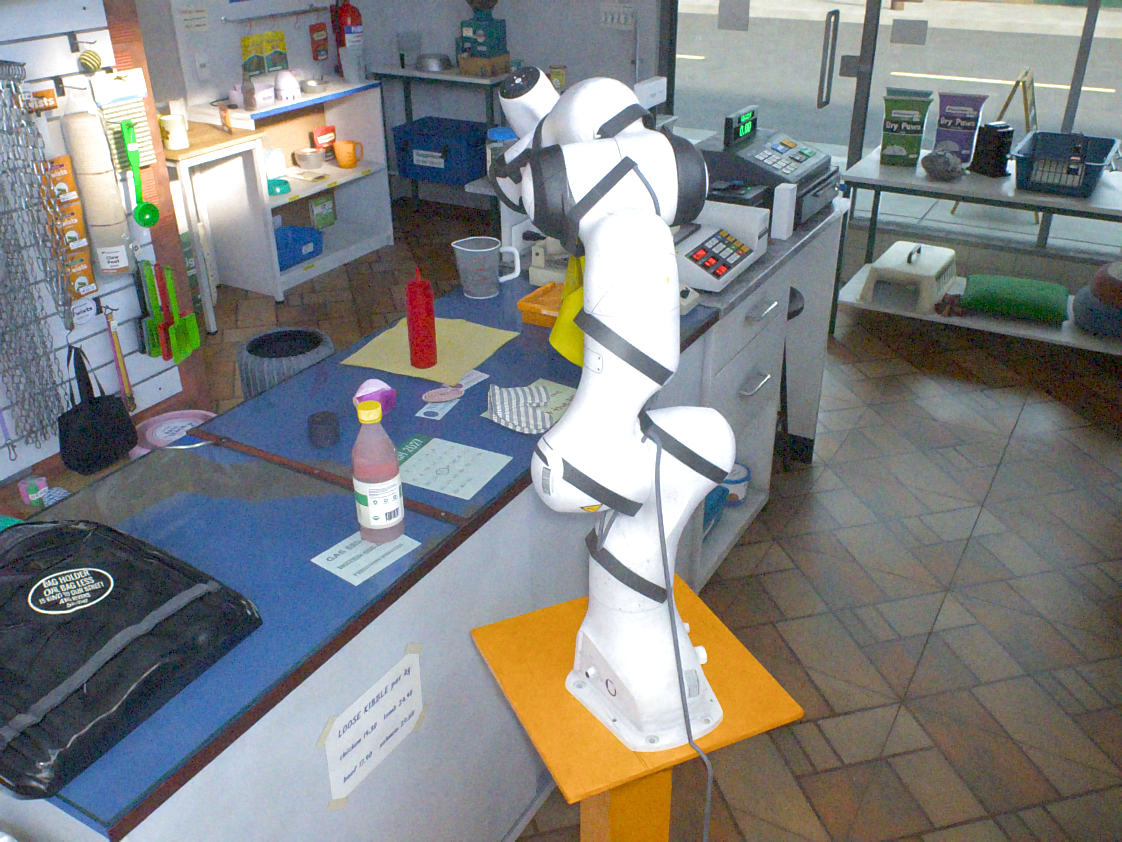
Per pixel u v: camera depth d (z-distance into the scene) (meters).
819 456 3.569
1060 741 2.401
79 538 1.373
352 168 5.316
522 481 1.708
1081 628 2.755
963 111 4.236
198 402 3.413
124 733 1.189
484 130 5.536
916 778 2.307
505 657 1.435
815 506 3.291
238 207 4.828
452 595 1.613
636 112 1.214
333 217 5.648
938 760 2.353
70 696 1.176
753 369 2.693
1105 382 4.060
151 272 2.970
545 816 2.223
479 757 1.830
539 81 1.537
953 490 3.368
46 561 1.318
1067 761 2.347
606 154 1.165
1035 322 4.189
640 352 1.148
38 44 2.614
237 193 4.792
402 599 1.490
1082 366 4.191
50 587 1.274
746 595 2.892
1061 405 3.890
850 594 2.892
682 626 1.349
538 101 1.535
